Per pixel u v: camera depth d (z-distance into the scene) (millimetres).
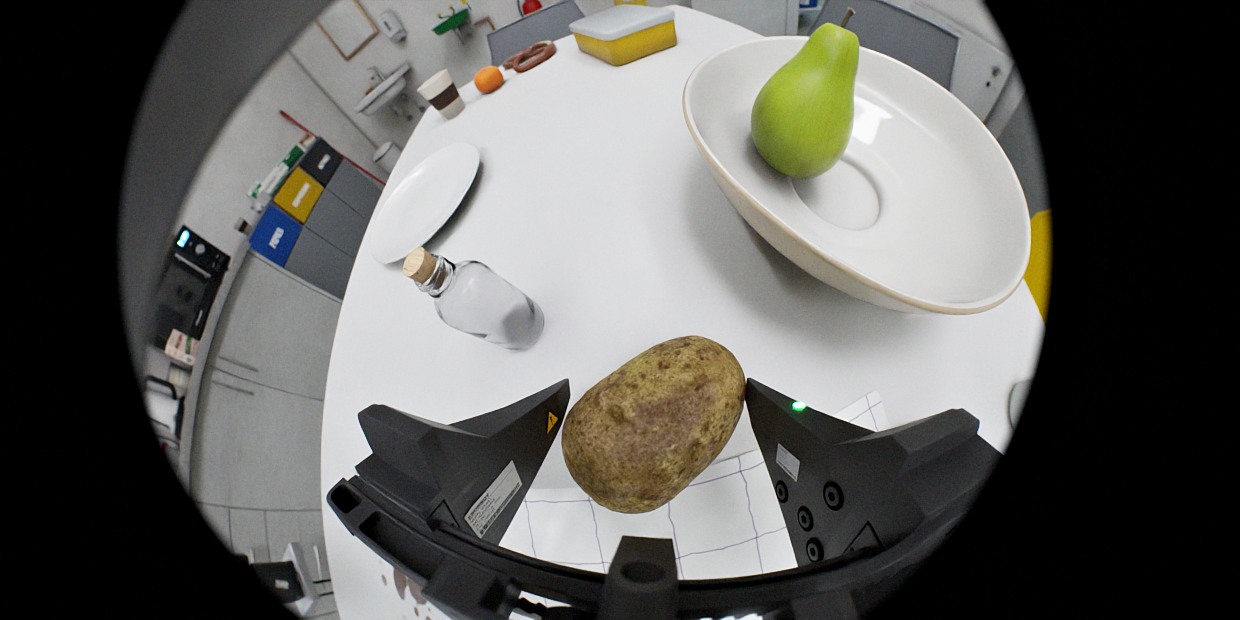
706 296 155
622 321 165
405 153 492
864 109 138
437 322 215
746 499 87
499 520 58
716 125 164
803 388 107
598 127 284
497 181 293
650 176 221
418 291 245
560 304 186
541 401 90
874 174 131
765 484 88
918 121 101
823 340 114
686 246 177
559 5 707
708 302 153
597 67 384
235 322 480
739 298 147
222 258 515
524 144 317
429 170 362
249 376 468
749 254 158
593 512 107
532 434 82
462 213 285
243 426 362
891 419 73
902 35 215
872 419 79
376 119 1907
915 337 86
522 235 234
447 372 185
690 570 73
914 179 105
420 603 74
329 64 1356
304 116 1320
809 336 119
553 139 300
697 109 147
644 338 155
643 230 196
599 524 102
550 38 799
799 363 115
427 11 1349
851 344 106
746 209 99
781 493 51
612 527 99
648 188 215
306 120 1340
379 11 1215
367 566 94
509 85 472
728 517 84
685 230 184
